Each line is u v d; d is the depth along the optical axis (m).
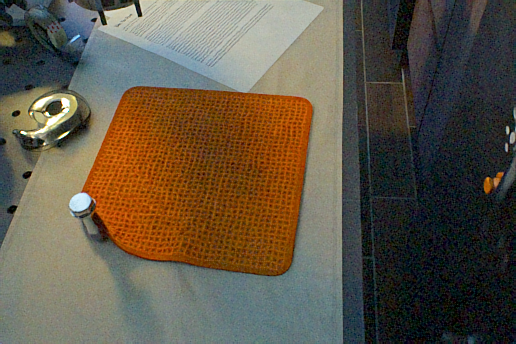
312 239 0.579
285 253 0.568
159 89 0.733
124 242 0.582
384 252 1.498
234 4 0.839
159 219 0.604
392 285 1.437
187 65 0.761
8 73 0.779
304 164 0.639
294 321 0.525
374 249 1.506
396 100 1.849
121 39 0.809
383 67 1.953
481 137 0.690
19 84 0.763
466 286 0.564
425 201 1.005
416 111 1.586
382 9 2.159
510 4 0.606
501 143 0.617
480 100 0.700
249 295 0.544
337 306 0.531
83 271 0.573
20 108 0.733
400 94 1.866
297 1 0.838
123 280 0.563
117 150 0.671
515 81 0.582
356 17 2.139
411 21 1.724
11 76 0.774
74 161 0.668
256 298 0.542
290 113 0.691
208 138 0.673
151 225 0.600
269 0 0.842
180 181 0.635
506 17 0.617
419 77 1.560
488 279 0.644
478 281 0.681
